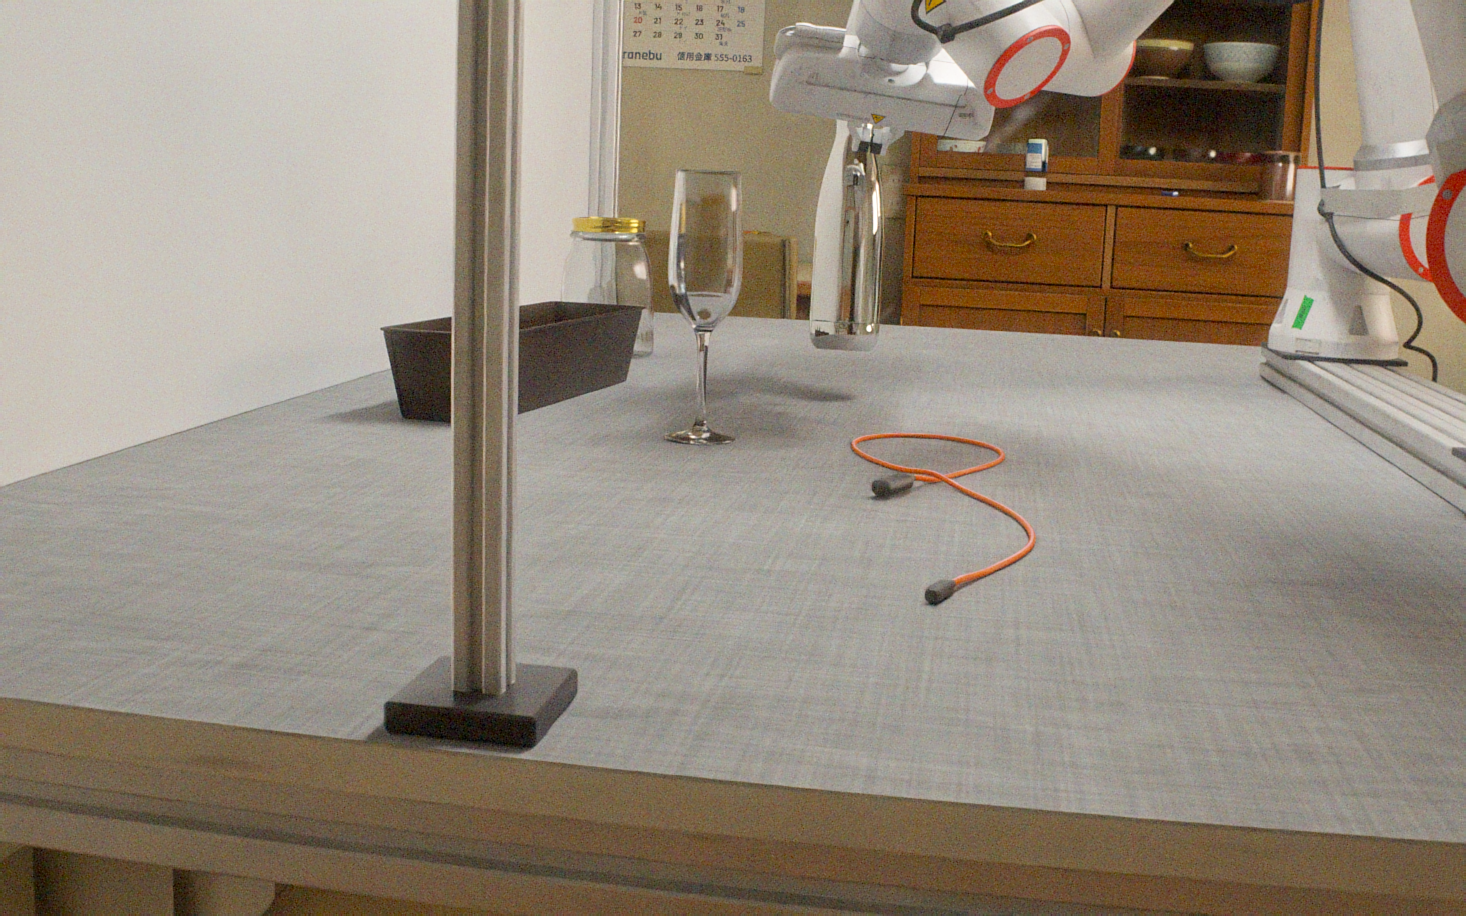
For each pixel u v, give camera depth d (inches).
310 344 53.73
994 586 31.11
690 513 36.85
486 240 20.88
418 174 62.93
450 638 26.13
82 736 21.97
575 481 40.15
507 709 21.44
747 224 147.50
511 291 21.45
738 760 21.14
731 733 22.18
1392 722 23.52
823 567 32.14
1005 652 26.63
